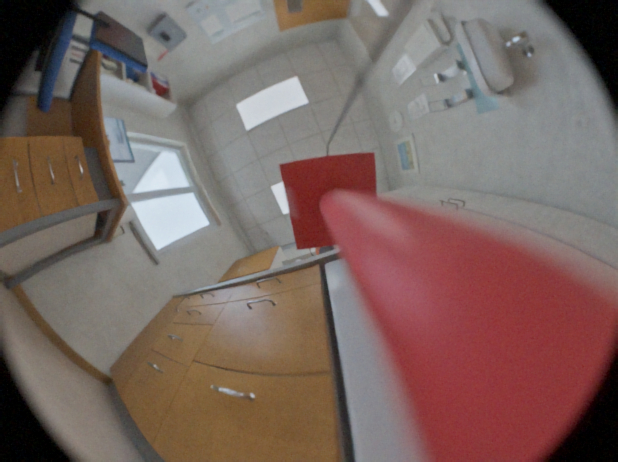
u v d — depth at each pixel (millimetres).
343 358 218
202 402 143
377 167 1964
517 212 262
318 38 954
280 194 2125
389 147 1621
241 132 1707
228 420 113
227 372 230
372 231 82
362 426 88
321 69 1283
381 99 1206
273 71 1281
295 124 1696
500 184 431
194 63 711
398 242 58
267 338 322
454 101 448
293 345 283
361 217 106
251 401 158
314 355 243
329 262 614
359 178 379
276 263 1510
